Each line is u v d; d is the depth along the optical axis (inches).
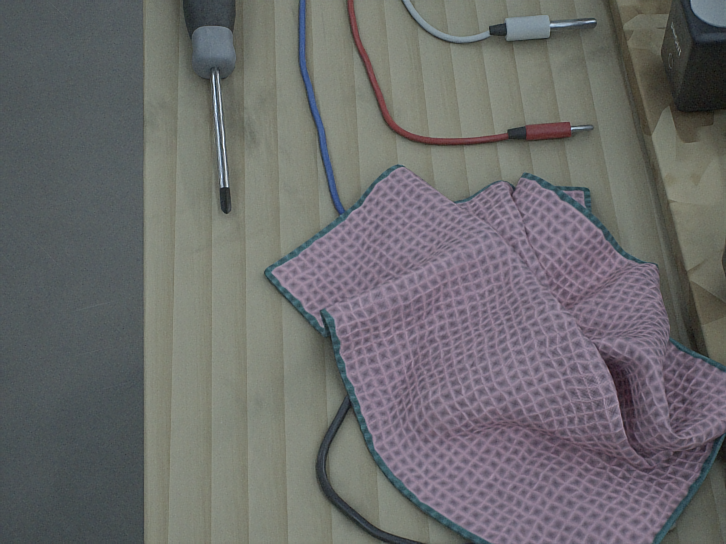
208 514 28.05
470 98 33.94
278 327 30.44
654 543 26.99
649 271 30.43
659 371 27.17
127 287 71.96
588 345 27.44
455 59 34.64
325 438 28.74
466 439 28.53
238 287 31.03
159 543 27.72
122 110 78.51
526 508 27.72
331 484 28.37
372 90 34.13
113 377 69.05
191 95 34.13
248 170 32.83
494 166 32.78
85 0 83.26
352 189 32.48
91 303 71.46
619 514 27.36
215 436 29.01
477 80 34.25
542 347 27.73
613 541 27.09
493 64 34.53
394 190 31.60
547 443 28.68
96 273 72.47
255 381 29.71
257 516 28.01
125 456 66.66
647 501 27.59
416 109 33.77
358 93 34.08
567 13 35.44
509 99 33.90
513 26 34.53
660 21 34.27
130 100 78.91
